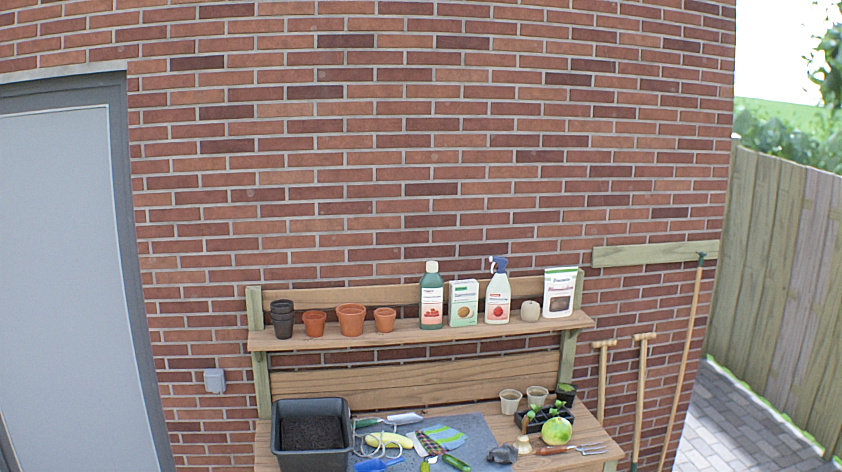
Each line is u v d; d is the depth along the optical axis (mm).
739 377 4410
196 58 2145
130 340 2513
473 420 2566
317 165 2352
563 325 2522
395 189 2439
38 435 2525
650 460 3145
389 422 2522
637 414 2894
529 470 2223
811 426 3567
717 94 2638
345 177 2386
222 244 2351
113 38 2052
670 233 2771
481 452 2341
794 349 3791
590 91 2501
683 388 3048
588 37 2436
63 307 2406
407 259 2532
